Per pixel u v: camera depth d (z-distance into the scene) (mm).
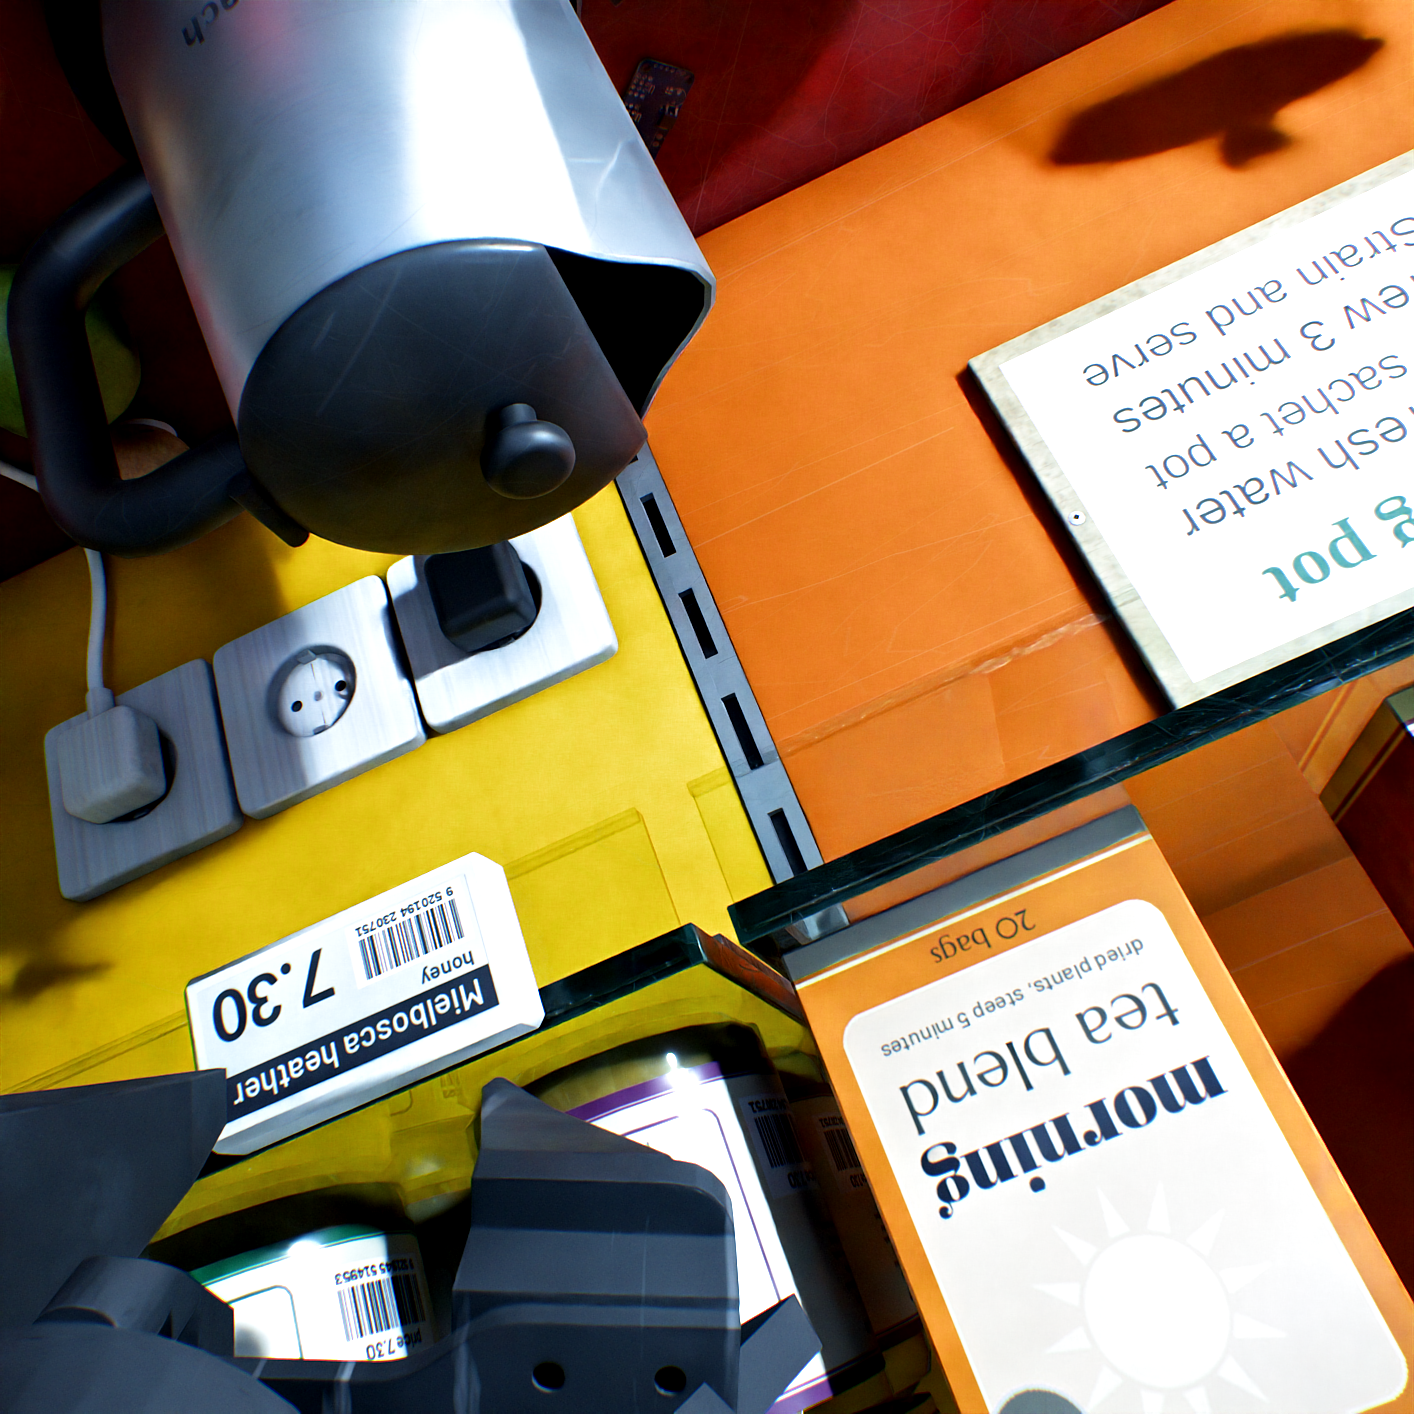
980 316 503
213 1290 250
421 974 225
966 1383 208
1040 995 228
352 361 287
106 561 582
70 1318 109
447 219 280
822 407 507
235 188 298
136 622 562
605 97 341
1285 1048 375
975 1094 224
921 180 537
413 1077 226
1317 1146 207
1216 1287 203
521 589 479
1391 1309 196
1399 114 486
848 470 492
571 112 324
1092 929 229
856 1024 235
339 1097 222
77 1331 108
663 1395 121
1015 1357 207
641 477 516
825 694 459
